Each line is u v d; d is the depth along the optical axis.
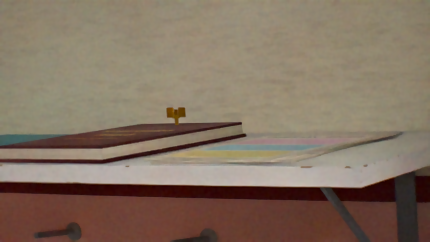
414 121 1.242
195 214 1.422
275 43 1.332
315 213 1.325
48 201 1.560
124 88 1.465
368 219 1.287
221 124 1.298
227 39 1.369
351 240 1.302
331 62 1.293
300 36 1.312
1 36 1.579
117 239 1.497
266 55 1.340
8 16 1.568
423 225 1.248
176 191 1.435
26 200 1.584
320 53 1.300
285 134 1.261
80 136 1.263
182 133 1.227
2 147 1.209
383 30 1.252
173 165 1.062
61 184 1.543
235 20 1.359
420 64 1.231
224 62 1.374
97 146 1.127
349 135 1.193
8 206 1.605
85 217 1.525
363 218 1.290
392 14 1.244
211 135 1.269
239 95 1.367
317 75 1.305
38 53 1.542
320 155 1.058
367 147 1.100
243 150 1.110
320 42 1.298
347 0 1.273
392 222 1.270
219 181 1.030
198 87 1.400
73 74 1.511
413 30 1.231
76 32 1.500
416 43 1.231
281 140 1.188
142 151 1.174
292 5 1.313
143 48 1.441
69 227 1.539
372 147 1.096
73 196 1.533
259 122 1.355
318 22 1.297
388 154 1.024
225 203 1.395
